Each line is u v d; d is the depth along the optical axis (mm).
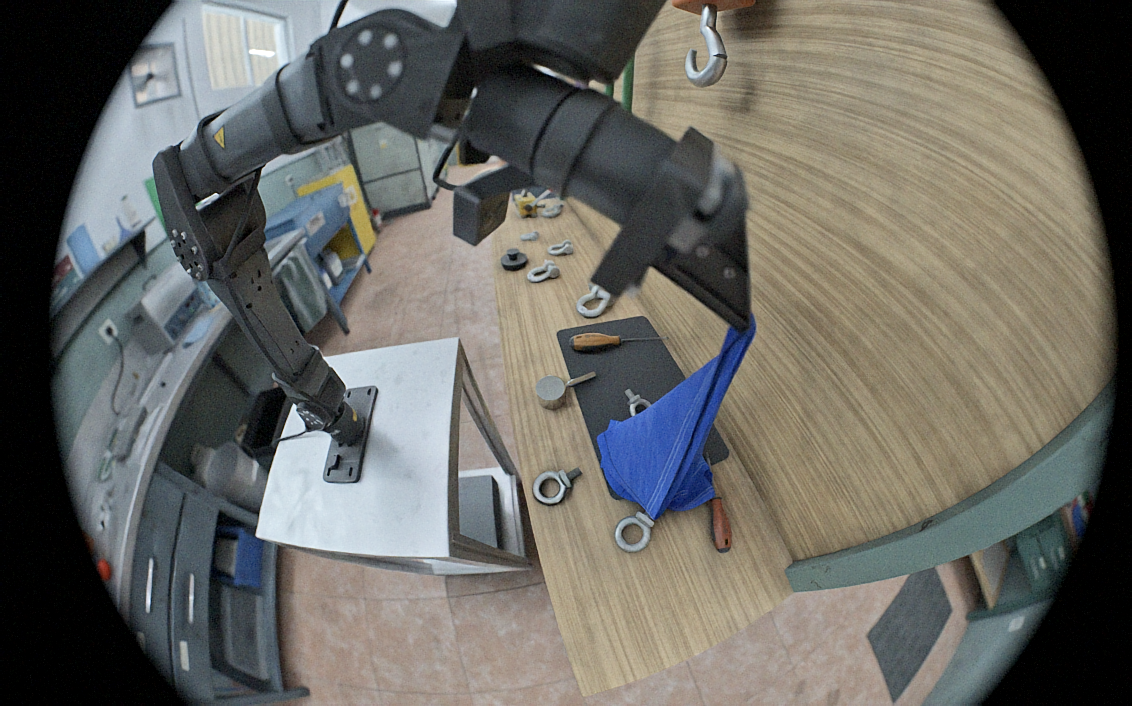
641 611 250
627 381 487
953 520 79
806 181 205
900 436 151
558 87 102
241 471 619
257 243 157
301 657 403
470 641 676
